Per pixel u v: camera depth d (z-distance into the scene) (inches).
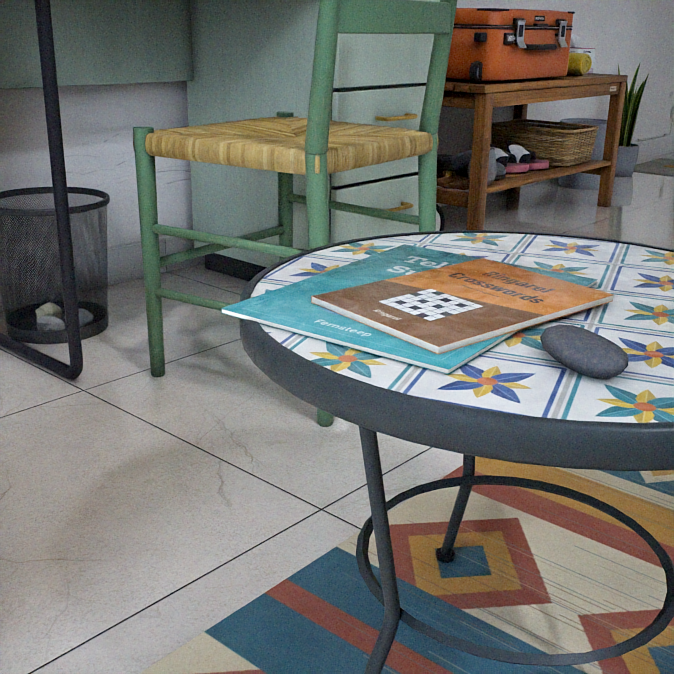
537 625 38.78
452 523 41.23
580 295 28.68
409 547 44.38
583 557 43.80
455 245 36.63
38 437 55.64
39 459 52.88
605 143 126.82
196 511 47.59
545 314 26.74
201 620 38.97
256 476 51.35
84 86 80.55
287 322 26.36
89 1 75.99
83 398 61.44
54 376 65.11
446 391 22.09
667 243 108.33
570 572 42.58
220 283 88.75
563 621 39.07
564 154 119.83
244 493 49.48
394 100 80.33
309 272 32.33
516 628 38.57
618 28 156.39
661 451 20.28
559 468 52.55
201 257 95.68
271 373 24.98
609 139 126.26
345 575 42.05
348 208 68.95
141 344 71.80
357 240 36.92
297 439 55.97
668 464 20.42
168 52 83.34
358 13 50.10
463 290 29.00
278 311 27.34
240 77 81.79
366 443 26.14
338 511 47.83
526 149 118.77
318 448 54.84
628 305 29.14
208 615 39.31
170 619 39.00
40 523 46.21
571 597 40.72
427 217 64.04
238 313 27.13
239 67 81.55
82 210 68.46
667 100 180.27
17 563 42.80
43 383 63.84
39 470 51.60
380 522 27.51
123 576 41.95
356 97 76.35
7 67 71.98
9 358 68.39
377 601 40.20
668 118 182.92
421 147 61.26
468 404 21.35
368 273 31.64
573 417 20.75
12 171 77.32
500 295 28.54
